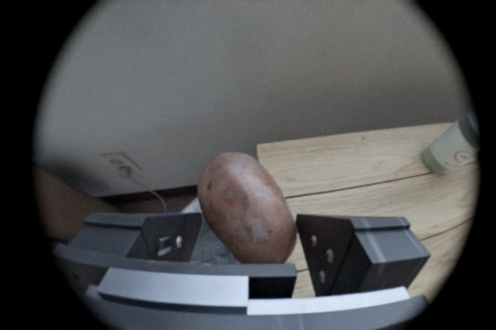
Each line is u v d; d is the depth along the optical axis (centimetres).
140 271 5.0
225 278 5.1
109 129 43.7
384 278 6.3
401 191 34.2
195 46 30.3
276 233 13.7
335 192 34.1
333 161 36.9
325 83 41.7
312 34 31.2
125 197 81.4
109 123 41.9
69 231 44.9
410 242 6.5
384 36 32.4
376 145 38.6
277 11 27.2
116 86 33.9
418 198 33.6
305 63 36.4
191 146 55.7
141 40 27.6
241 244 13.8
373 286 6.5
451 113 59.6
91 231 6.6
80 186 67.2
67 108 35.4
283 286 5.4
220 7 25.6
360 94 46.3
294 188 34.4
